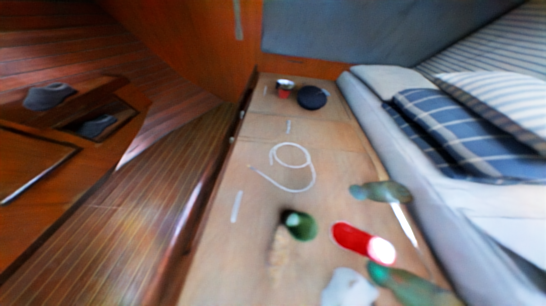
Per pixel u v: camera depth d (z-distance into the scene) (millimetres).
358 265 318
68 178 623
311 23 719
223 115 1297
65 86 614
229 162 475
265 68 1031
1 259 486
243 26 783
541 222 316
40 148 522
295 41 810
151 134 992
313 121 687
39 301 483
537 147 260
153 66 984
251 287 278
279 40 815
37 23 599
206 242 320
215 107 1372
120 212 688
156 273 236
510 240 273
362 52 836
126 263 568
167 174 847
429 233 354
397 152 473
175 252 277
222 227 343
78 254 572
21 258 531
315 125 666
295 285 286
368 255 255
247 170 460
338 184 457
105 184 772
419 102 457
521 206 345
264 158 501
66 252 573
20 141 476
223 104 1422
